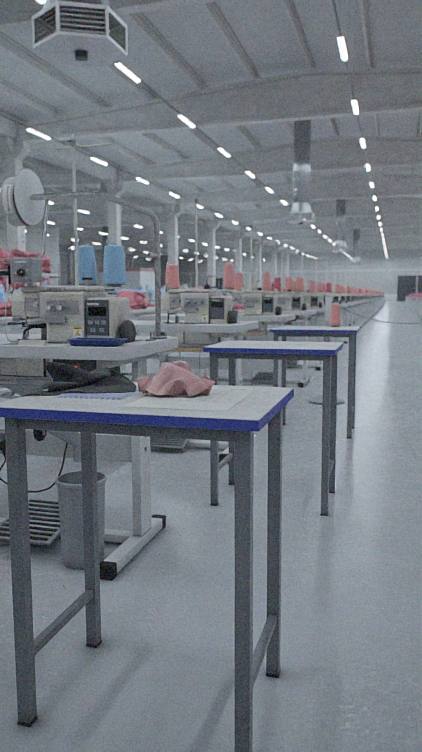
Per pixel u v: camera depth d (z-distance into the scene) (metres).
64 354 1.990
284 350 2.599
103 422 1.198
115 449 2.379
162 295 3.663
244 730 1.219
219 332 3.395
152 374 6.025
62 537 2.161
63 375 1.495
